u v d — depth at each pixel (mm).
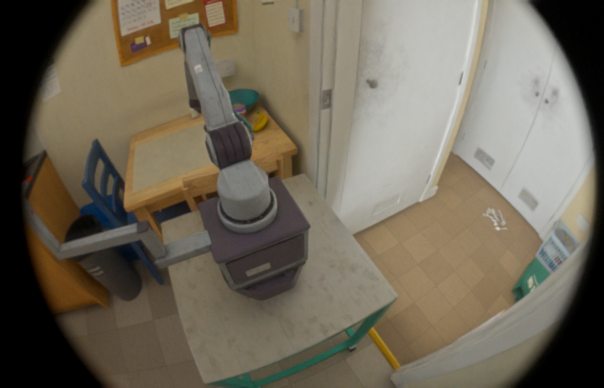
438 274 1425
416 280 1407
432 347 1088
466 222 1716
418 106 1159
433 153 1525
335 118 886
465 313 1209
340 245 736
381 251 1566
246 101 1344
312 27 682
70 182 1080
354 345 1057
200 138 1123
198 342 509
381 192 1490
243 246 478
